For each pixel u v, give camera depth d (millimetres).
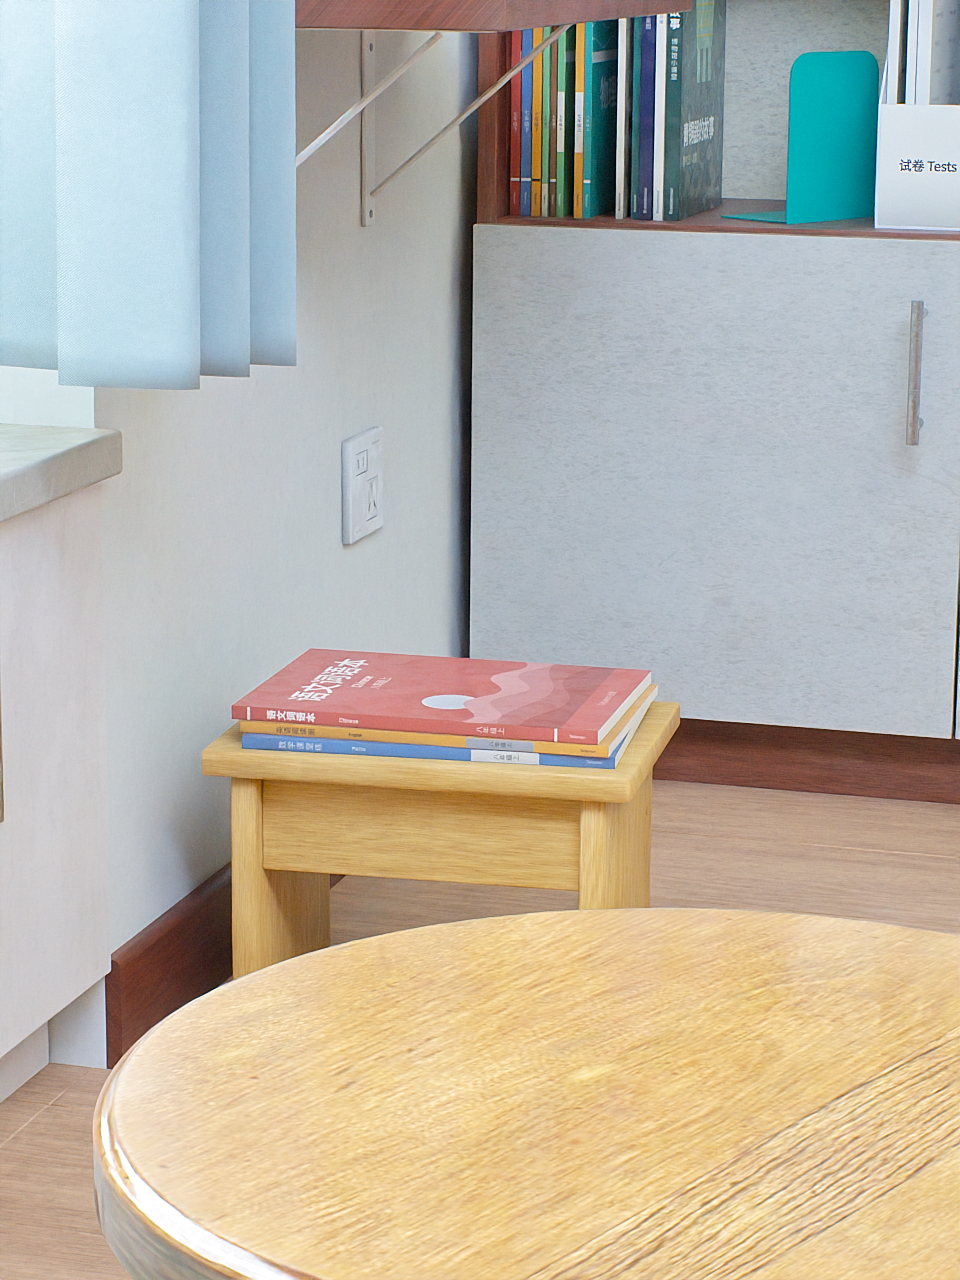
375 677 2279
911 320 2702
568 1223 811
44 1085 2164
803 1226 810
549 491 2867
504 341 2849
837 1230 808
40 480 1965
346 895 2591
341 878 2634
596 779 2122
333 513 2585
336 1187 833
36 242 1914
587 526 2864
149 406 2187
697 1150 860
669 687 2873
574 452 2853
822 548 2806
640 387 2822
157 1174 841
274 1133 870
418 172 2743
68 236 1843
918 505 2774
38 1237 1914
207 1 1860
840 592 2810
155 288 1839
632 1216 816
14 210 1916
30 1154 2043
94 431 2077
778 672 2841
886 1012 970
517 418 2861
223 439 2330
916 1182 839
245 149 1875
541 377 2847
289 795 2199
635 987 991
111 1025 2187
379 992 985
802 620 2825
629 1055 932
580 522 2865
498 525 2888
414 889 2609
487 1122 879
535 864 2171
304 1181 837
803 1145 864
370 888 2610
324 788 2192
